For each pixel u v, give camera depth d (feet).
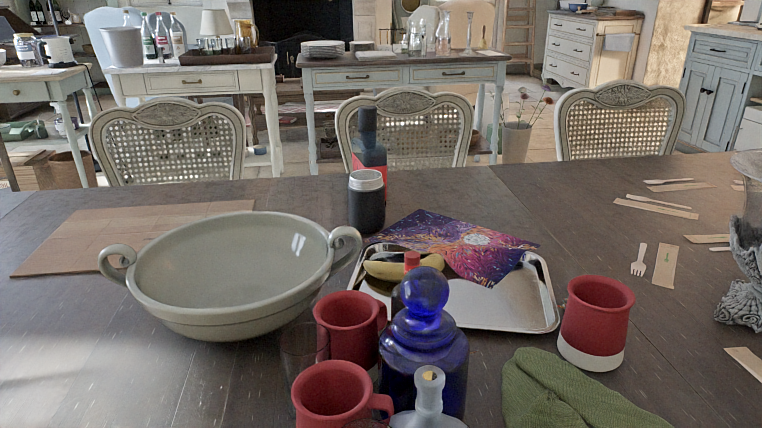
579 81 17.285
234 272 2.949
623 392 2.186
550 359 2.316
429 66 9.998
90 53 19.572
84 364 2.398
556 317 2.575
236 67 9.476
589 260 3.187
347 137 5.103
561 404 1.993
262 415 2.102
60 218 3.876
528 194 4.150
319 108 17.314
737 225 2.590
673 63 16.097
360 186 3.410
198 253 2.907
